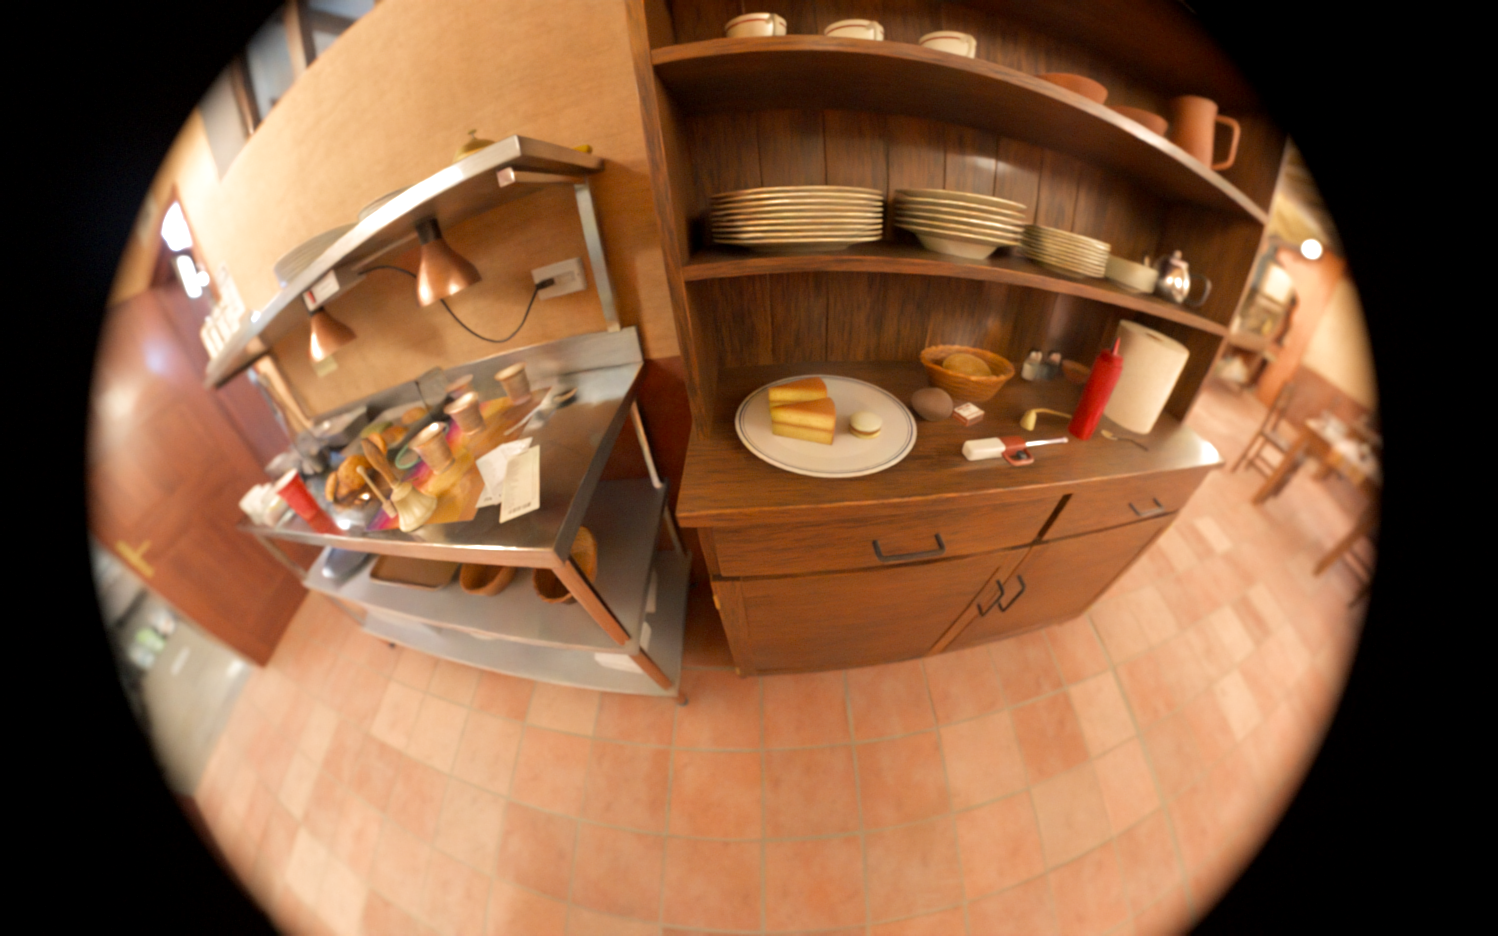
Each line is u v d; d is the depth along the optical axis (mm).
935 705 890
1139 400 456
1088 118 204
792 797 755
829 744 866
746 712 975
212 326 314
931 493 446
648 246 628
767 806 742
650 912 502
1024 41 252
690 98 355
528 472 506
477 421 612
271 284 497
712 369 682
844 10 291
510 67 342
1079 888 309
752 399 646
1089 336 656
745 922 481
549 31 307
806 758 841
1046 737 698
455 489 494
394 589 748
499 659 943
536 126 438
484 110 392
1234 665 503
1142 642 785
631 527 884
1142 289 383
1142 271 362
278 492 400
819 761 828
